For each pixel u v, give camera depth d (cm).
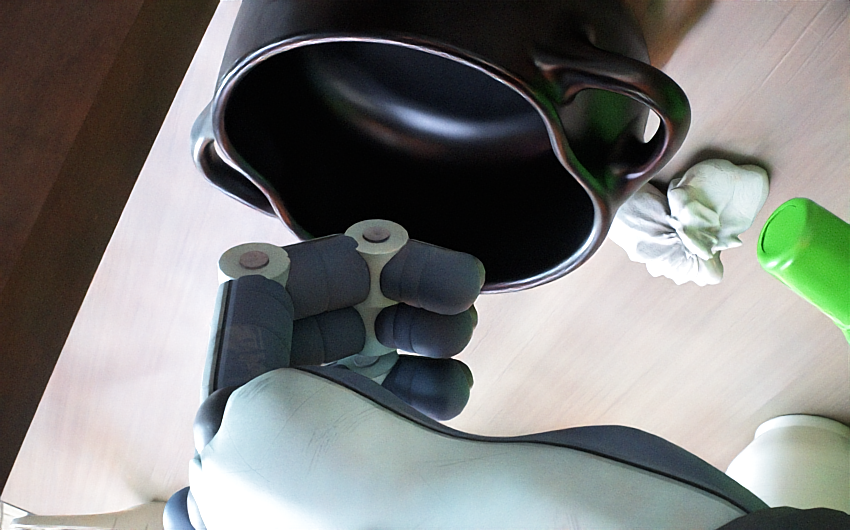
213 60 42.3
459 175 40.8
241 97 36.4
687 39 36.4
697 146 39.8
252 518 21.4
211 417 22.0
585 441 19.7
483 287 38.0
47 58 19.8
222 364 22.9
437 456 20.2
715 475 19.2
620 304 47.5
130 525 71.9
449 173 40.8
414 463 20.2
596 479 19.0
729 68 36.9
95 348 60.7
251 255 25.5
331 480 20.5
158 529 72.3
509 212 39.6
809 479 47.6
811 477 47.6
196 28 21.9
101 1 20.3
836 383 48.0
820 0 34.0
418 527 19.8
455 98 39.8
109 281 55.4
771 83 36.9
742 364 48.5
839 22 34.4
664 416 52.9
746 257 43.5
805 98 37.0
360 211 39.6
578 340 50.0
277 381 21.4
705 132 39.2
